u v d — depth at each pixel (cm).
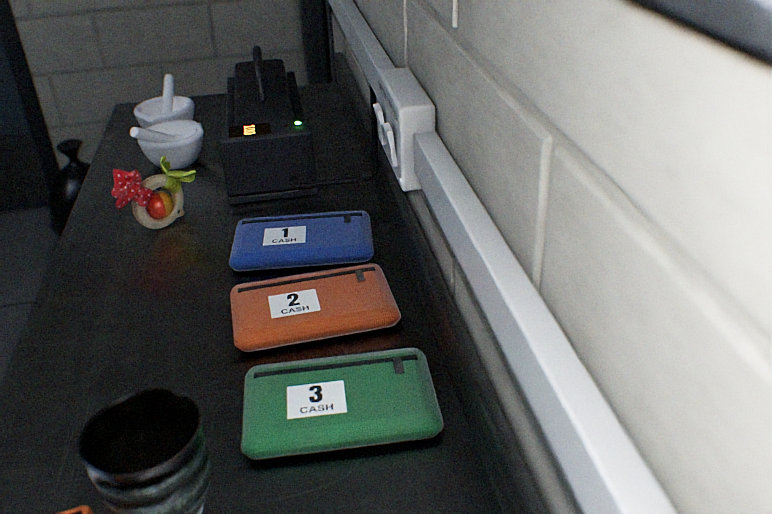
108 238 91.8
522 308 42.3
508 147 46.3
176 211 93.9
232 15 258.1
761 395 23.5
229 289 80.9
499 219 50.3
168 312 77.5
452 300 67.4
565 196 37.9
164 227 93.7
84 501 56.2
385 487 56.4
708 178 24.9
